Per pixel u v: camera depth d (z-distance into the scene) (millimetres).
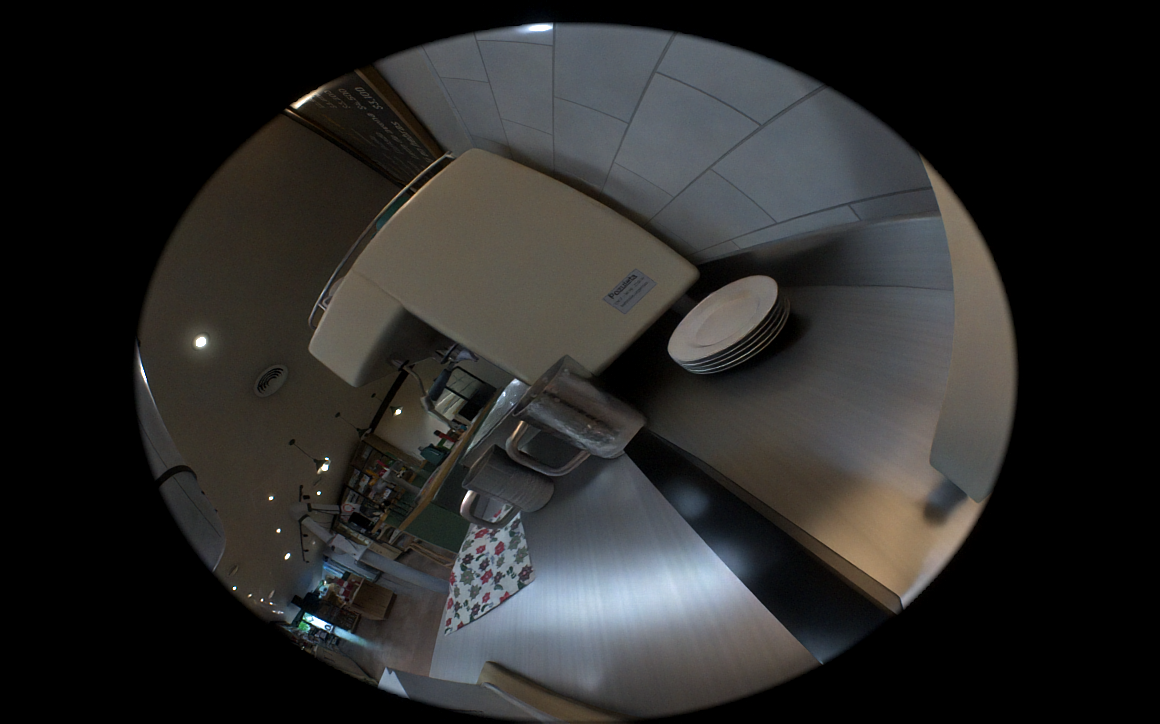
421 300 289
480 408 3005
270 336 897
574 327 311
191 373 395
